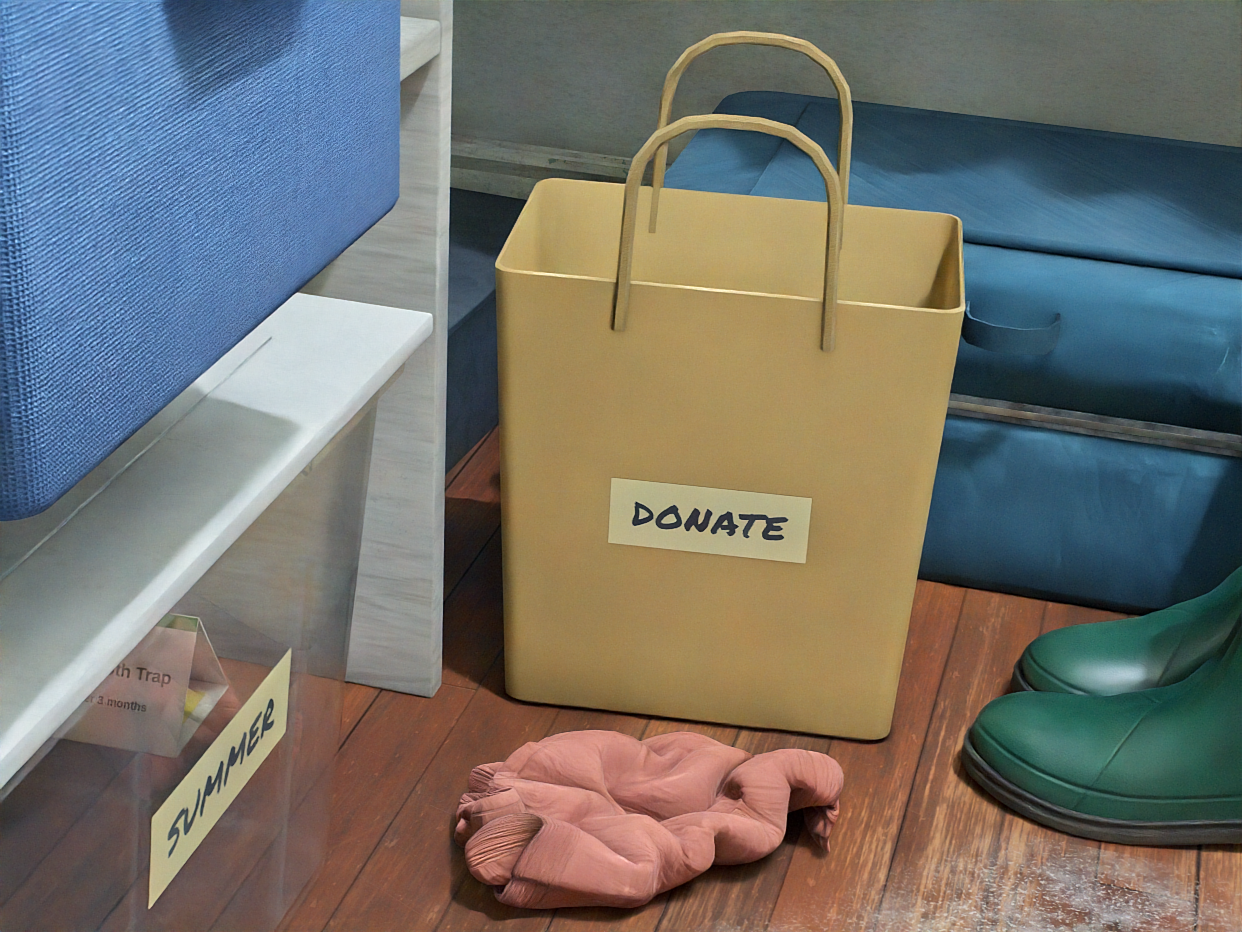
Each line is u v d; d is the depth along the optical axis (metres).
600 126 1.937
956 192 1.558
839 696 1.343
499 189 1.972
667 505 1.295
